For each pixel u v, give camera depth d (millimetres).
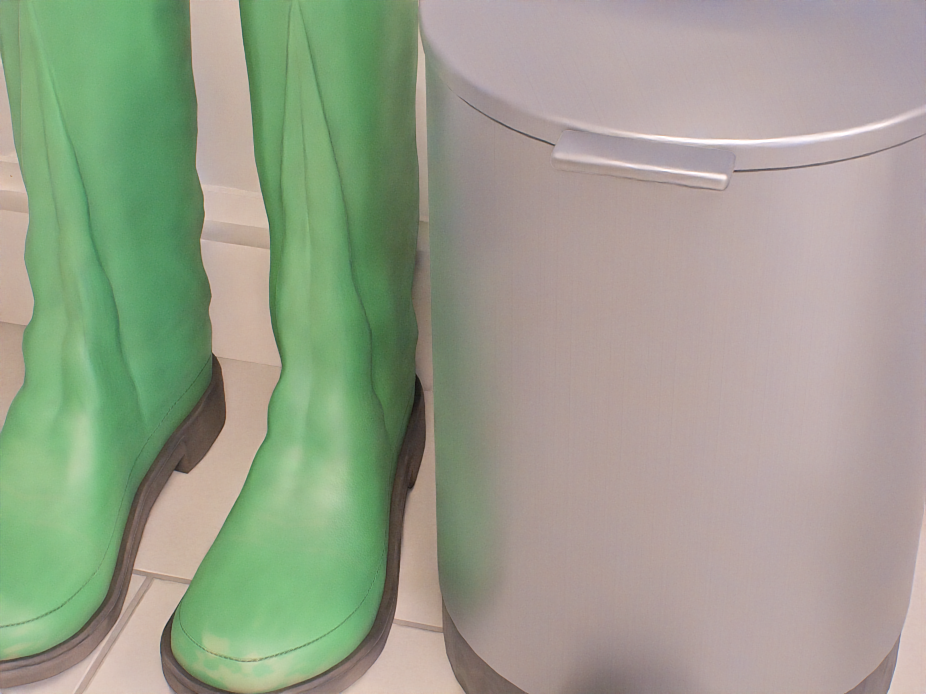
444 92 865
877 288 851
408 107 1073
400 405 1163
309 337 1088
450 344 939
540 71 822
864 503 926
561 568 940
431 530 1175
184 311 1166
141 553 1162
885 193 823
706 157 780
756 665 956
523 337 881
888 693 1064
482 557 981
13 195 1293
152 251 1122
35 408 1124
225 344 1313
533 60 827
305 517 1087
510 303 877
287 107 1020
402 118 1065
